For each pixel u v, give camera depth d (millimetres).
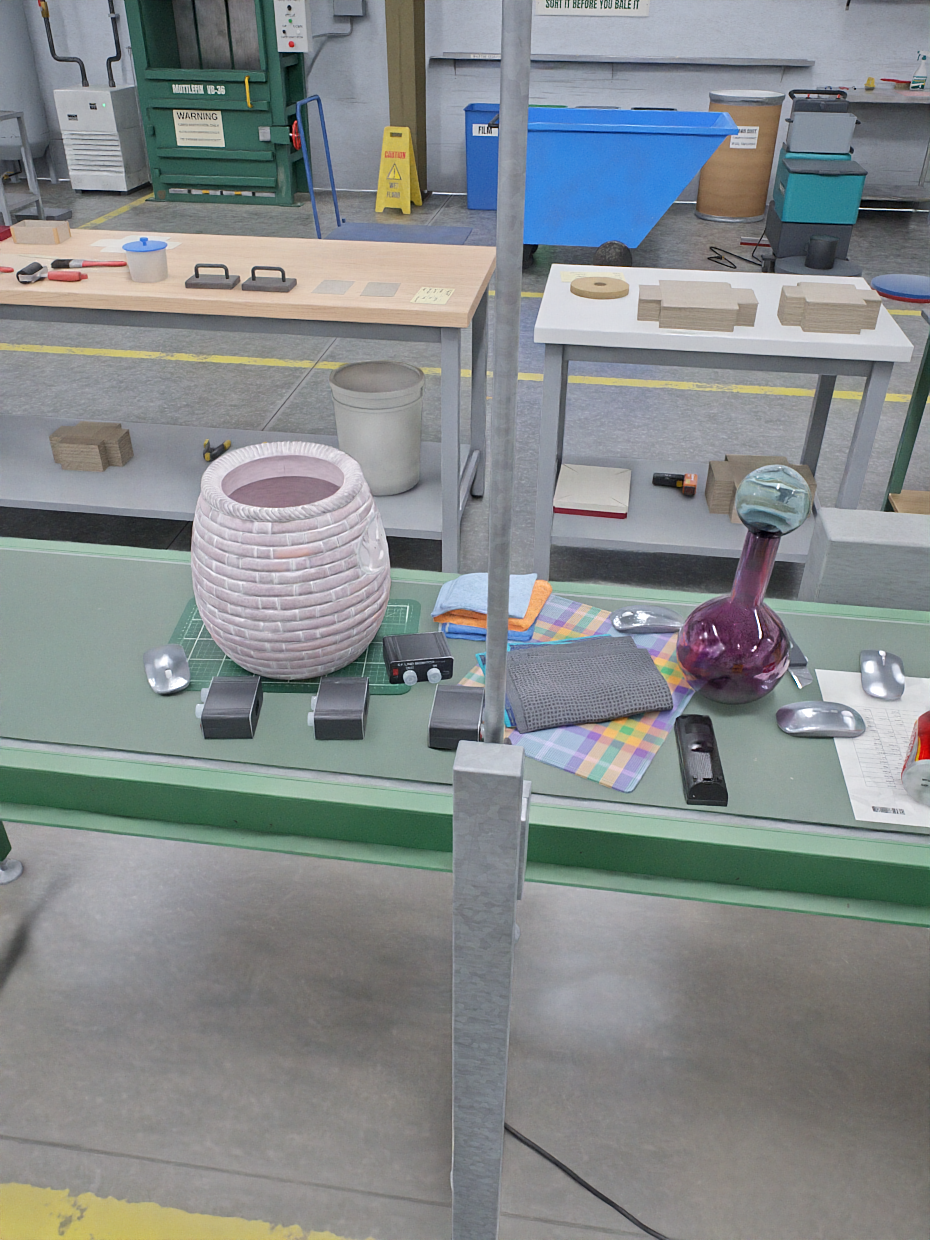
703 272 3187
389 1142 1687
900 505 3275
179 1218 1582
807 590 1607
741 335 2642
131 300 2780
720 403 4570
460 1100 1138
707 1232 1571
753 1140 1695
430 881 2169
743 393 4680
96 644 1420
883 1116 1733
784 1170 1653
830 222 6143
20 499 3254
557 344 2737
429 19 8020
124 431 3481
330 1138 1692
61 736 1250
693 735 1224
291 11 7411
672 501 3281
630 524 3143
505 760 861
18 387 4667
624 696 1278
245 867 2198
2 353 5071
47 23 8151
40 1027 1864
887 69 7765
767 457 3292
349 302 2730
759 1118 1727
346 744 1242
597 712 1267
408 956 2004
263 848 1227
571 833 1176
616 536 3076
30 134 8443
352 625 1291
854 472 2820
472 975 1007
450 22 8011
